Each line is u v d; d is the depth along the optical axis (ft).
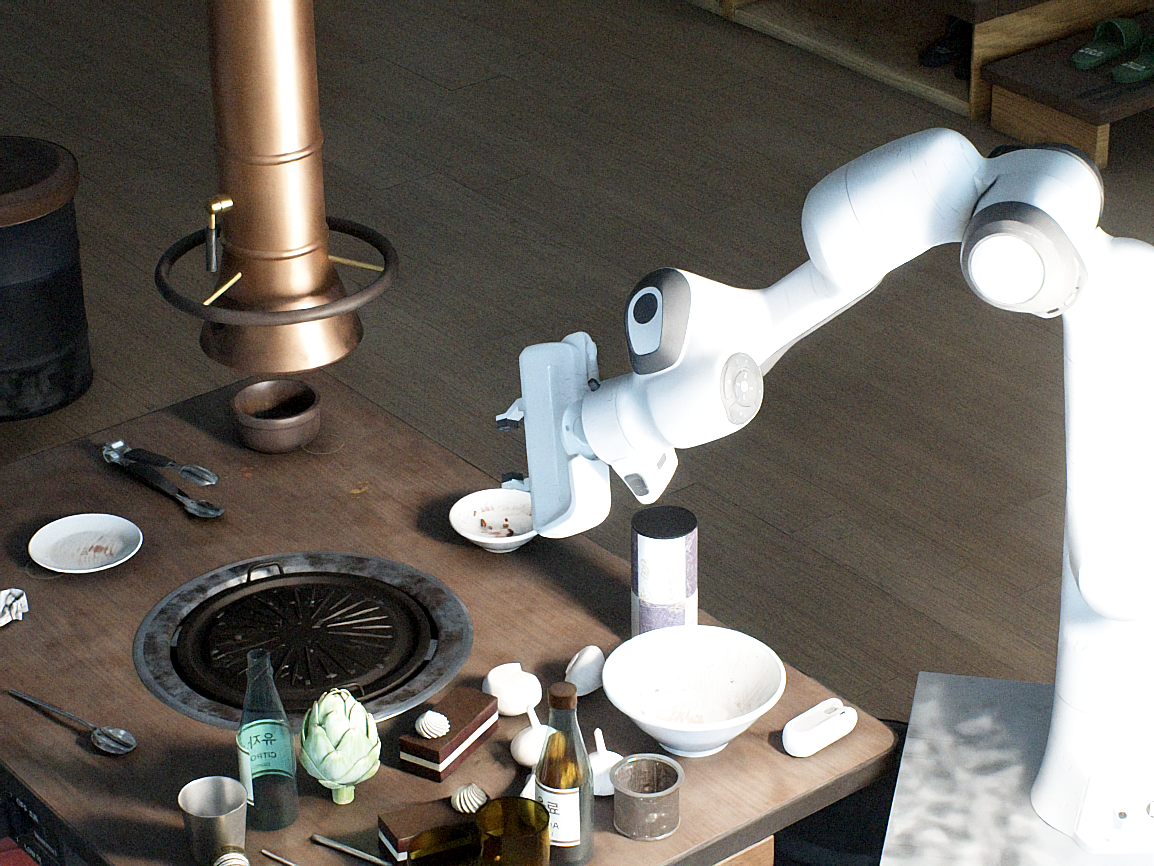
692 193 20.562
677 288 9.540
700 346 9.473
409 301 19.119
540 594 11.415
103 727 10.592
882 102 21.994
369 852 9.963
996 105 21.390
